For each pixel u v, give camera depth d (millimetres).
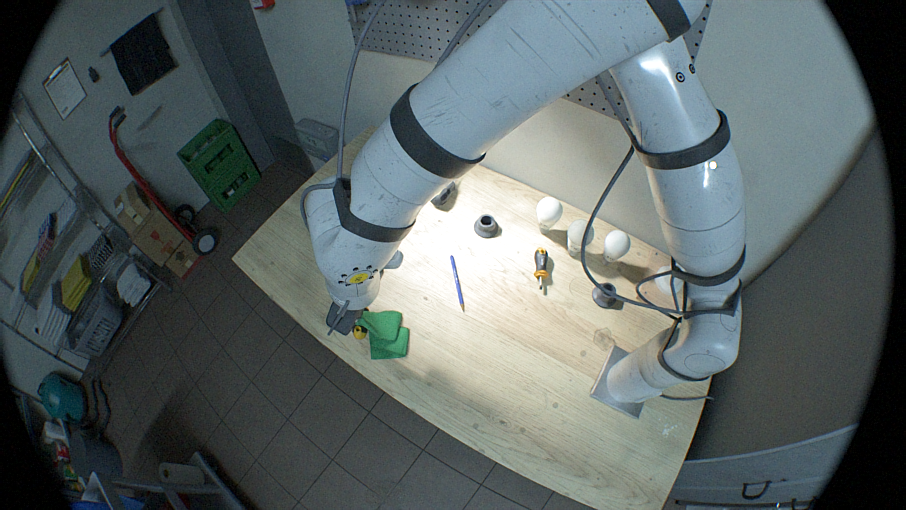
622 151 633
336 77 992
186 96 1681
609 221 802
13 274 732
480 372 627
